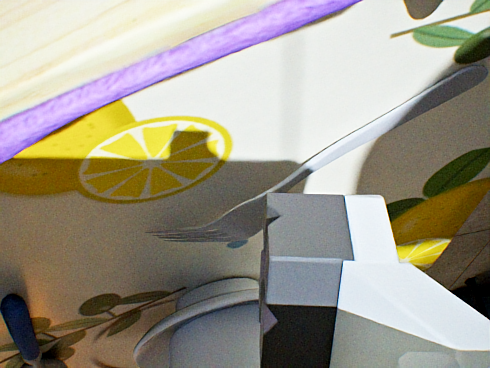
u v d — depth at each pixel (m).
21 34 0.158
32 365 0.515
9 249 0.411
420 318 0.096
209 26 0.153
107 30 0.152
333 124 0.392
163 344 0.521
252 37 0.156
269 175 0.417
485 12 0.348
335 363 0.112
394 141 0.421
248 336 0.479
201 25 0.152
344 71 0.359
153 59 0.157
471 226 2.796
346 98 0.377
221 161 0.394
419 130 0.418
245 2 0.149
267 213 0.116
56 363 0.532
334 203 0.117
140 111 0.345
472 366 0.089
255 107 0.364
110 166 0.373
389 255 0.107
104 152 0.363
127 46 0.152
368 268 0.105
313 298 0.109
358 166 0.433
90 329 0.521
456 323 0.095
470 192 0.497
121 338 0.546
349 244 0.109
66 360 0.555
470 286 3.224
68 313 0.493
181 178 0.398
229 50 0.158
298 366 0.114
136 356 0.503
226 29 0.155
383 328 0.101
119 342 0.552
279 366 0.114
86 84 0.158
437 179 0.470
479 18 0.351
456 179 0.477
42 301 0.470
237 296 0.472
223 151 0.387
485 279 3.303
